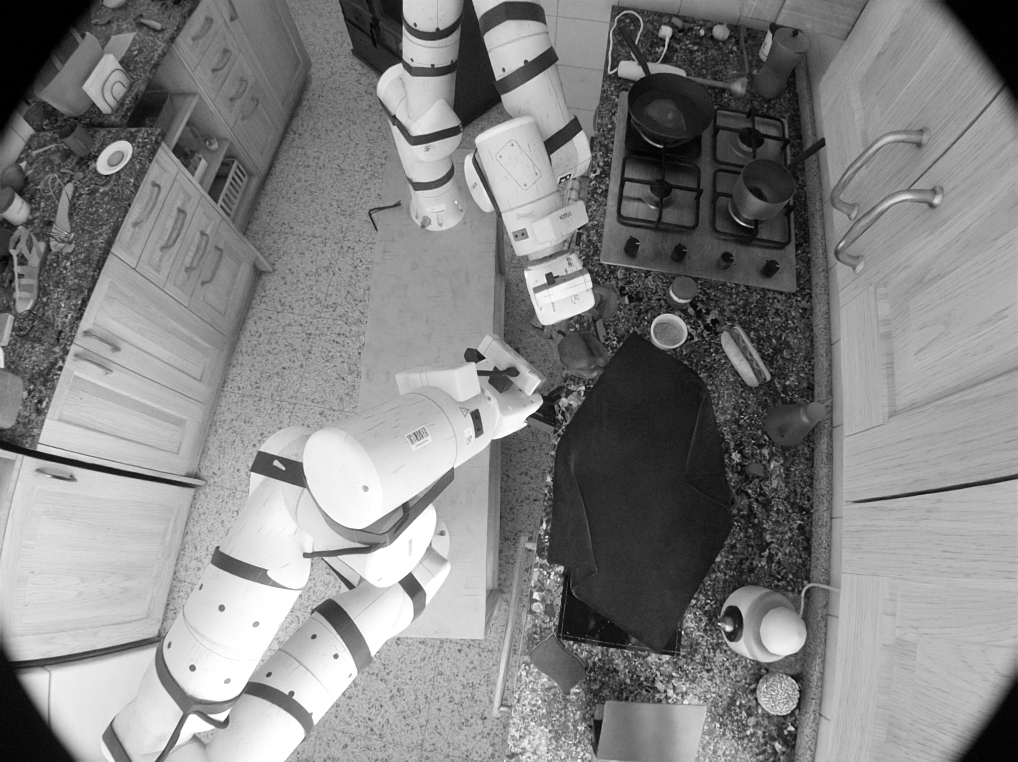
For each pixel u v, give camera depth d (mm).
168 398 1713
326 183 2411
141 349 1556
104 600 1460
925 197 410
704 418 1124
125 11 1588
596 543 1066
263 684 575
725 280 1240
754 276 1242
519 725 971
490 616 1314
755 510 1087
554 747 958
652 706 866
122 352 1467
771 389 1165
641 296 1234
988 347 342
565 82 1896
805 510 1085
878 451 460
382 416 465
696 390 1151
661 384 1166
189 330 1774
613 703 868
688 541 1066
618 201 1288
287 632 1841
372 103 2555
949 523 353
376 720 1754
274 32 2131
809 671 968
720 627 972
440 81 901
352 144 2478
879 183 505
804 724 937
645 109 1337
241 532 515
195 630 482
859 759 386
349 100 2565
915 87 447
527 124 711
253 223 2352
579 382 1173
